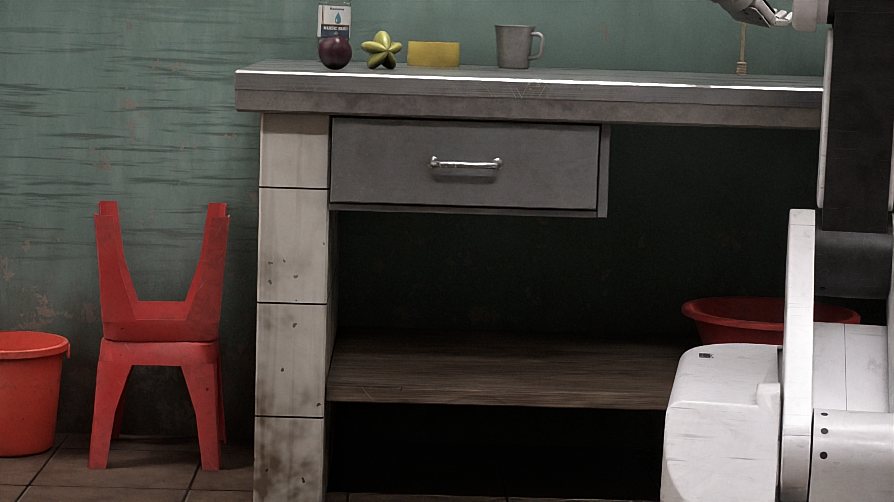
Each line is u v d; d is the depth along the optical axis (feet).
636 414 12.957
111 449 12.449
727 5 10.950
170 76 12.588
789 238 9.273
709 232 12.805
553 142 10.381
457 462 12.424
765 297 12.260
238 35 12.563
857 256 9.238
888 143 9.159
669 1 12.598
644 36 12.625
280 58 12.589
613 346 12.308
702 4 12.606
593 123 10.820
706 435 8.464
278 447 10.654
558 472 12.247
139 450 12.483
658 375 11.364
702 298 12.126
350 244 12.761
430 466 12.291
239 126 12.642
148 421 12.885
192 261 12.752
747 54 12.656
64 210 12.688
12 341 12.686
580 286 12.833
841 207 9.256
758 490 8.337
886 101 9.122
